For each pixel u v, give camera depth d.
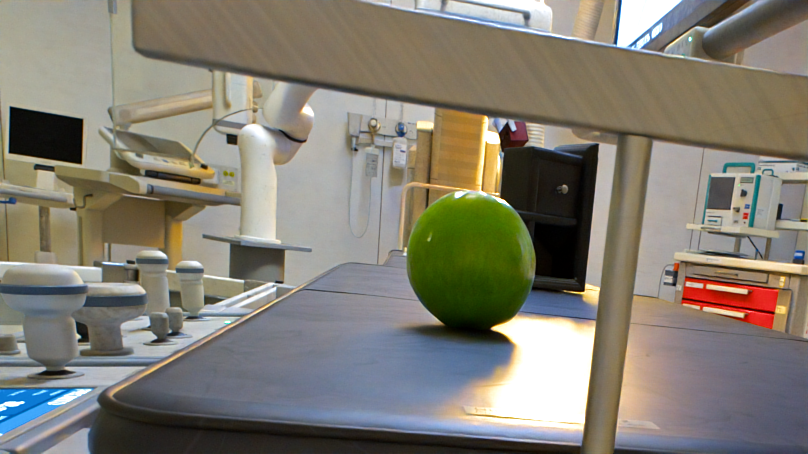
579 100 0.292
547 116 0.291
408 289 1.093
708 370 0.627
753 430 0.421
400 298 0.934
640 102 0.295
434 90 0.284
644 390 0.497
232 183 4.864
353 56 0.278
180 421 0.335
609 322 0.309
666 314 1.223
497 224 0.674
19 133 4.500
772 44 5.195
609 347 0.311
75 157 4.545
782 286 3.966
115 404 0.342
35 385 0.663
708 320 1.196
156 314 0.906
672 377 0.567
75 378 0.709
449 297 0.678
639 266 5.348
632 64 0.292
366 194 4.999
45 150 4.521
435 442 0.353
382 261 5.092
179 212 3.873
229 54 0.272
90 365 0.766
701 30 1.357
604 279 0.309
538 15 2.739
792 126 0.305
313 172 4.929
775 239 5.454
